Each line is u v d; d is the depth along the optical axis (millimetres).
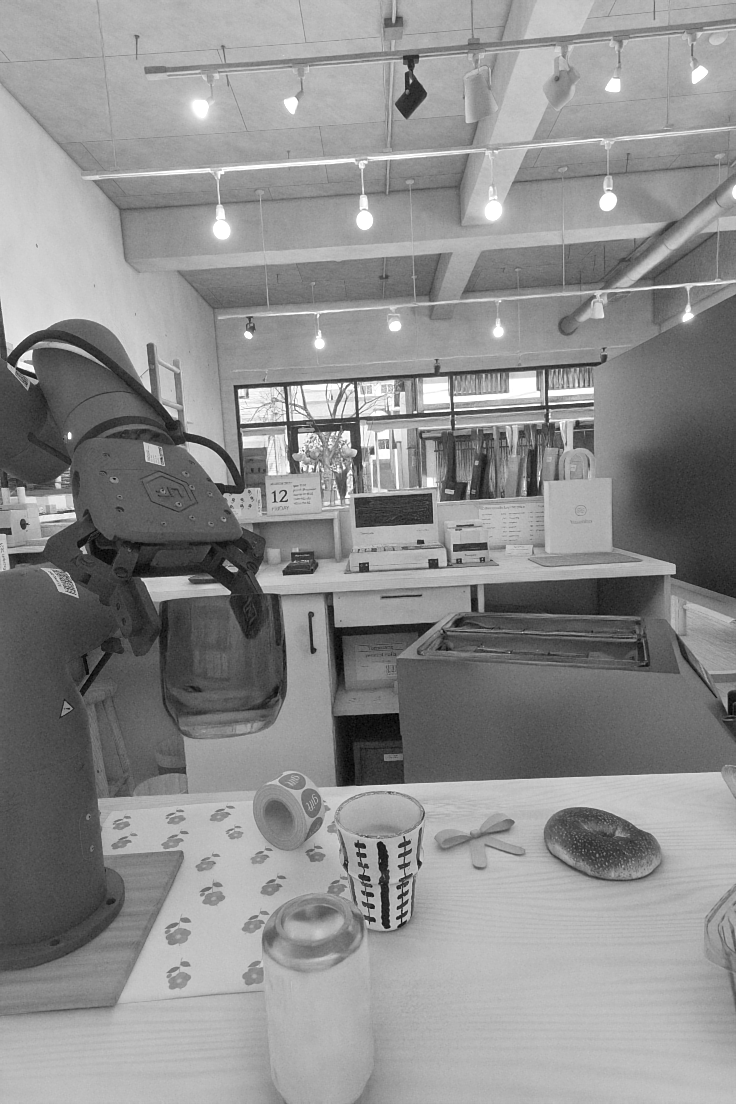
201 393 8485
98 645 621
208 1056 444
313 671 1926
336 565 2235
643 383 2376
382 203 5950
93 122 4621
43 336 487
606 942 527
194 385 8173
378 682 2126
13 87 4206
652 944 523
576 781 796
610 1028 448
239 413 9624
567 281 9086
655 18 3914
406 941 539
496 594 2461
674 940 526
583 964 505
